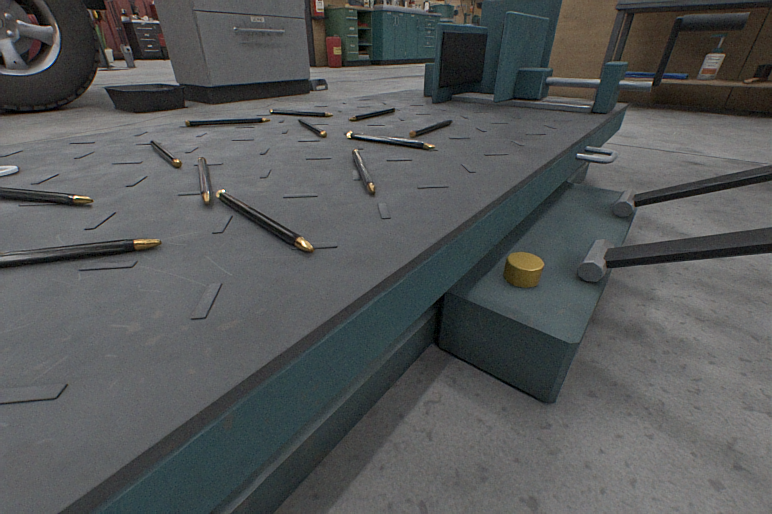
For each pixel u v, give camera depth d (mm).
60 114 1798
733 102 1942
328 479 278
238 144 480
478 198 308
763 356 388
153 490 124
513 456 293
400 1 7210
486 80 987
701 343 405
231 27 1993
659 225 674
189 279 201
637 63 2122
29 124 1564
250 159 416
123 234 249
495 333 335
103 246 219
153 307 179
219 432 140
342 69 5517
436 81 804
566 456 293
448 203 298
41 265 213
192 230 254
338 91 2741
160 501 128
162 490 127
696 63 1969
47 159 416
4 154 431
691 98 2039
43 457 113
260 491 234
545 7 837
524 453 295
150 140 501
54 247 215
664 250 313
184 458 130
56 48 1813
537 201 434
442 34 760
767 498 266
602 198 552
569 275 365
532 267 338
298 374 168
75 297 186
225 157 423
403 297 230
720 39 1877
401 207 291
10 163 402
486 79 986
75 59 1867
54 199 292
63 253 214
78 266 212
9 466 111
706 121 1624
